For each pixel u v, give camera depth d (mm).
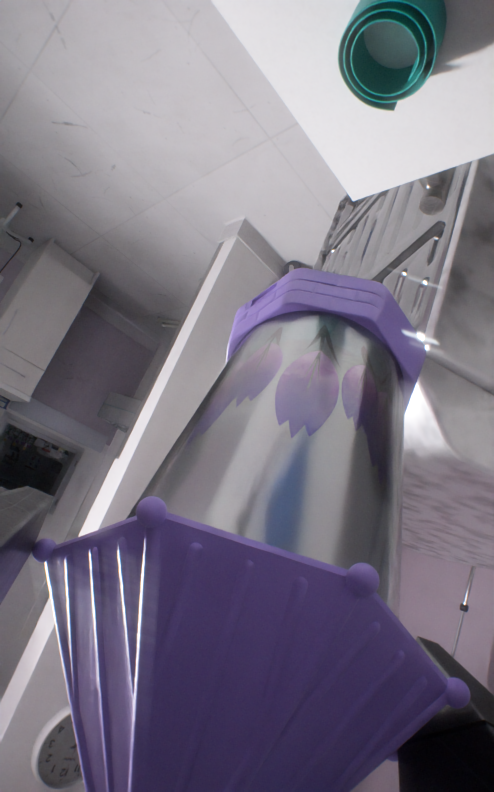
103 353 3023
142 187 1770
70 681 67
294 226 1659
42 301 2382
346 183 356
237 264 1700
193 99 1311
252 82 1194
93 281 2588
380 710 62
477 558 976
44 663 1261
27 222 2371
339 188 1419
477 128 276
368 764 62
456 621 2145
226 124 1352
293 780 57
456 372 496
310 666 56
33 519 69
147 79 1303
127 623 61
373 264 833
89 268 2607
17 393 2296
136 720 56
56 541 2849
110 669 62
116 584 65
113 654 62
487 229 532
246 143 1391
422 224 663
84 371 2939
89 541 71
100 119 1515
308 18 255
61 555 75
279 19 261
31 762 1228
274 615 58
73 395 2895
